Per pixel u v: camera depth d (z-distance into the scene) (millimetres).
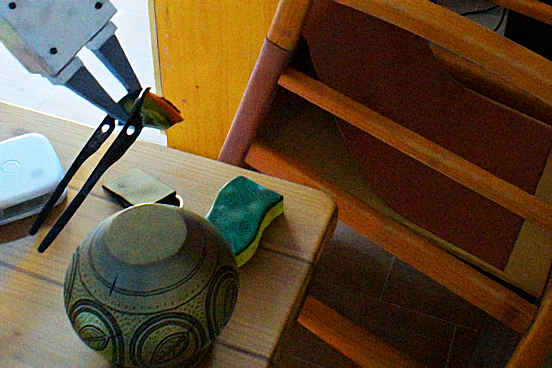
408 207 1274
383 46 1382
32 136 1076
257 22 1861
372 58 1341
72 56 719
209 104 2053
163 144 2229
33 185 1003
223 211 973
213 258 793
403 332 1738
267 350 850
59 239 977
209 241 804
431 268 1200
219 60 1965
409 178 1311
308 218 995
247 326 874
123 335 748
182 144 2167
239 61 1942
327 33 1238
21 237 981
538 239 1261
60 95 2410
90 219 1002
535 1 1403
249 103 1235
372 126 1134
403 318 1766
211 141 2118
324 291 1827
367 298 1809
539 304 1161
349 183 1302
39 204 1009
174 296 755
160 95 2106
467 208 1290
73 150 1102
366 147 1288
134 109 676
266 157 1287
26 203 997
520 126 1447
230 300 789
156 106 698
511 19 2192
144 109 685
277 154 1284
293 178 1274
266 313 887
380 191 1265
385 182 1281
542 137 1432
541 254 1240
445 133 1404
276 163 1280
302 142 1357
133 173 1055
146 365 759
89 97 750
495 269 1209
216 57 1964
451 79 1497
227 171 1063
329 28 1243
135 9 2775
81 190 648
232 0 1857
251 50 1910
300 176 1265
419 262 1208
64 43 715
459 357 1687
